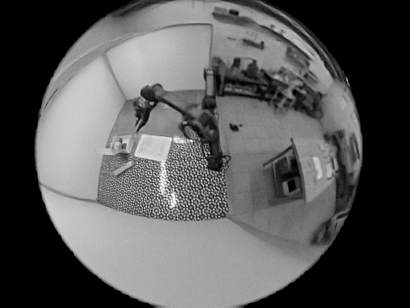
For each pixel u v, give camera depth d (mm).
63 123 226
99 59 368
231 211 1308
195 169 709
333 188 1051
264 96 2221
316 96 1736
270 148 1770
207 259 142
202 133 384
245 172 1576
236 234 274
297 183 1128
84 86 353
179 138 818
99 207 426
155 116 931
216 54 1781
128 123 905
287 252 67
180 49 653
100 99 624
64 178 225
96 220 209
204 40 573
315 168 689
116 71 676
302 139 870
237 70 1796
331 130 1667
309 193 574
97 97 573
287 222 1083
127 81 855
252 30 934
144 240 216
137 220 436
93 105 546
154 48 589
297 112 2432
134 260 92
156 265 100
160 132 845
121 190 617
